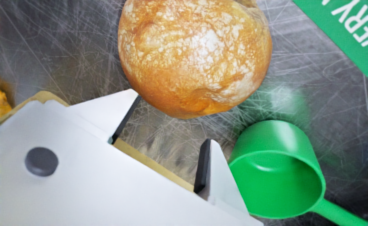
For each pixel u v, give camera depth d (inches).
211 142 4.97
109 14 8.91
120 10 8.75
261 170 10.73
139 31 6.68
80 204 2.09
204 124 10.44
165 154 11.77
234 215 3.61
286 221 12.37
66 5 9.08
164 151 11.68
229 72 6.58
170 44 6.39
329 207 9.01
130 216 2.25
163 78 6.75
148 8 6.53
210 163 4.44
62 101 11.45
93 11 8.98
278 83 8.87
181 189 2.77
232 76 6.66
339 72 8.19
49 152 2.17
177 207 2.58
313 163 7.94
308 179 9.42
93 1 8.79
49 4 9.19
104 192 2.28
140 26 6.67
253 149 8.26
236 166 10.14
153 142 11.55
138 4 6.74
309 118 9.28
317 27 7.66
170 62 6.51
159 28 6.37
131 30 6.97
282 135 8.59
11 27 10.07
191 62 6.39
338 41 7.67
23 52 10.59
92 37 9.52
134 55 6.96
